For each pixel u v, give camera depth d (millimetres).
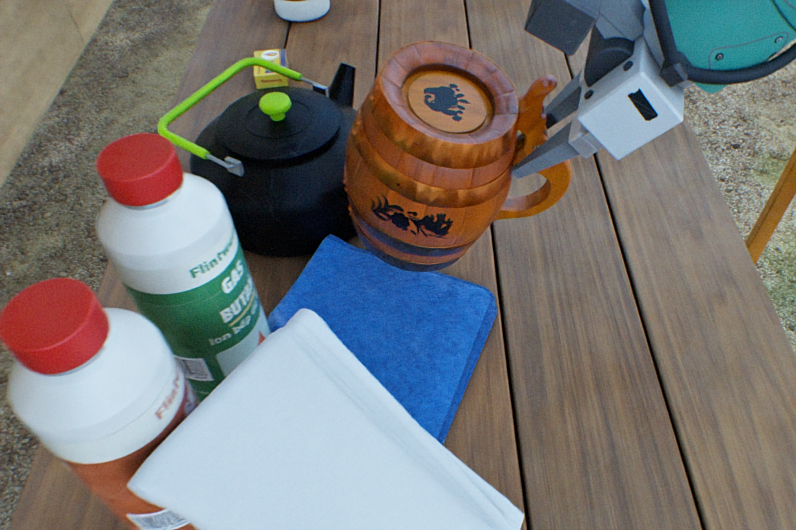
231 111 565
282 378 327
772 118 2163
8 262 1744
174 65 2359
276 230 546
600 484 445
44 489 442
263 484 302
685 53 334
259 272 568
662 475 450
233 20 846
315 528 306
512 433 469
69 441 272
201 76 762
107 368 270
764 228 1042
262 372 325
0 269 1728
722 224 606
